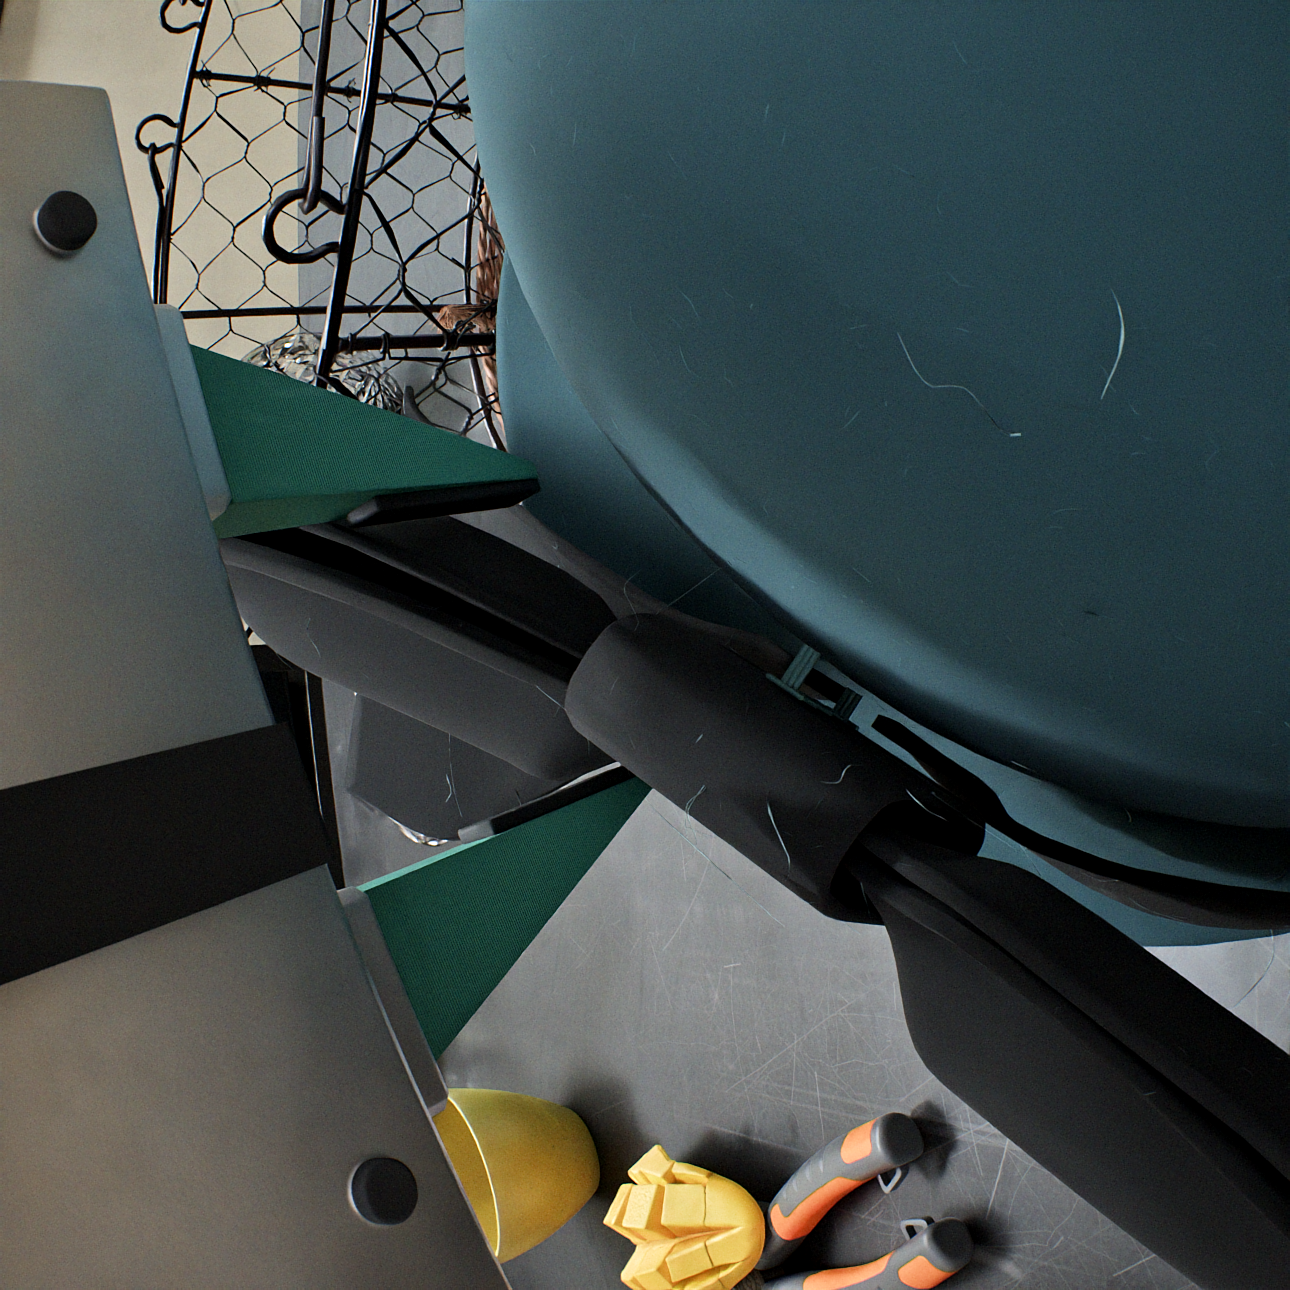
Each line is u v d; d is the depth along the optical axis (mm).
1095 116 74
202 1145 84
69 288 99
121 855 83
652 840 547
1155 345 80
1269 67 67
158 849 86
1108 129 73
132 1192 78
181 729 96
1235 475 83
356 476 149
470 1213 101
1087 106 73
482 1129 570
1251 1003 294
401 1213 94
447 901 139
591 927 600
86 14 1613
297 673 1186
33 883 75
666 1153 509
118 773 85
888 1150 390
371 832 877
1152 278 77
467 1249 100
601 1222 614
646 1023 561
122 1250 75
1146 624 99
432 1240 97
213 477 128
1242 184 71
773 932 475
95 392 98
